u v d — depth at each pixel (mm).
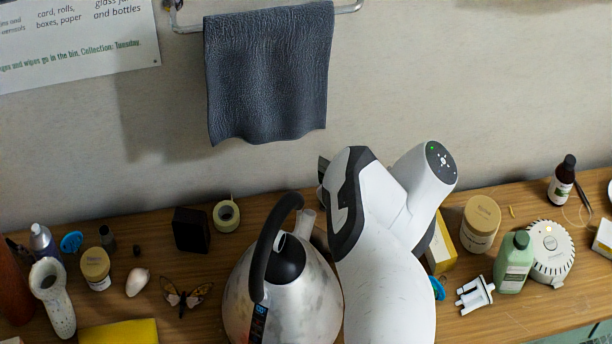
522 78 1317
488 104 1353
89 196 1324
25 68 1065
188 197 1383
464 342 1304
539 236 1387
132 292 1268
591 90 1380
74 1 999
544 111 1400
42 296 1162
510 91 1338
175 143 1269
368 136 1356
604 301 1351
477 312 1340
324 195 1011
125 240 1344
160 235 1353
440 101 1323
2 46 1022
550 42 1260
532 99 1367
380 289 737
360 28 1160
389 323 696
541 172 1552
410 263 797
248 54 1039
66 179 1277
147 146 1260
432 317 747
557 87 1354
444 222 1457
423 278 787
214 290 1289
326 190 1002
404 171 1056
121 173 1296
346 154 1010
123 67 1113
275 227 1029
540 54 1278
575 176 1532
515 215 1470
